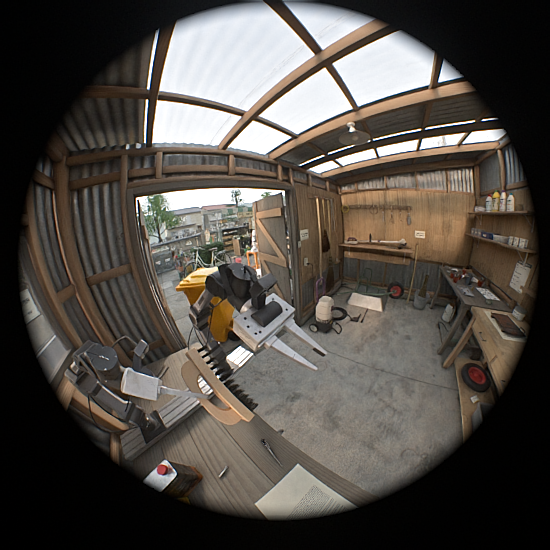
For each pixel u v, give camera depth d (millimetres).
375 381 952
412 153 1086
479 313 437
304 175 1860
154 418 252
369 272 2707
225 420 205
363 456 322
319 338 1800
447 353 785
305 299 2246
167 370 584
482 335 333
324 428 640
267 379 1249
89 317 364
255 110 589
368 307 2208
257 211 2197
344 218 2729
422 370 800
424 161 1319
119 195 521
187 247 6886
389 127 793
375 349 1362
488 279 620
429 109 359
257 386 1159
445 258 1435
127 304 628
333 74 345
